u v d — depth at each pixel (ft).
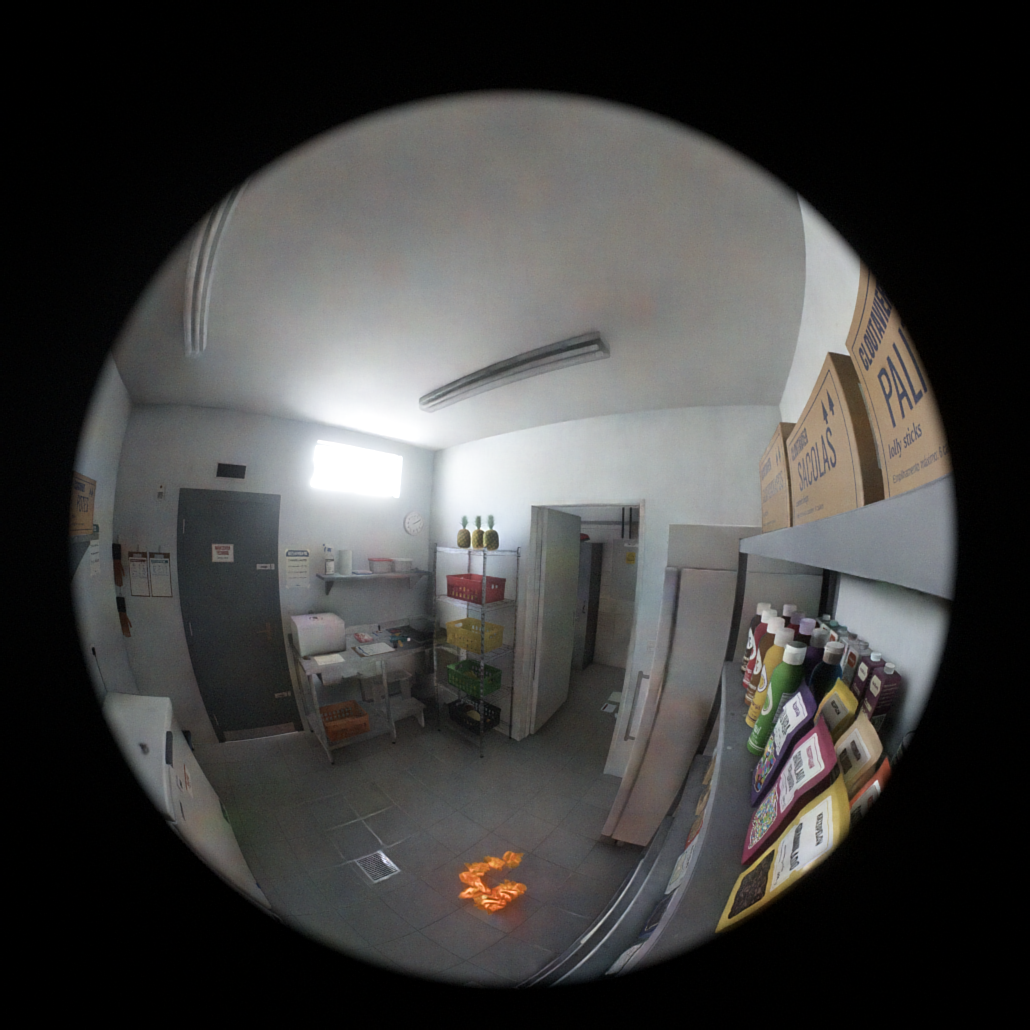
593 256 2.009
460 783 5.567
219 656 4.387
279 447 5.888
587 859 3.096
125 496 1.973
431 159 0.718
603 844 3.459
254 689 5.085
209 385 3.113
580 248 1.920
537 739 7.722
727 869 0.343
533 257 2.134
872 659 0.670
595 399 5.650
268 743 4.807
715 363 3.428
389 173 0.774
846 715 0.485
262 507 5.660
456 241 1.871
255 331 2.386
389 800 4.494
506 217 1.561
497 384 4.844
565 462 7.058
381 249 1.797
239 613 5.068
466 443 9.167
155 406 2.368
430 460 10.060
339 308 2.625
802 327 1.638
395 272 2.219
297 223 0.949
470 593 7.272
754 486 4.420
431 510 10.121
